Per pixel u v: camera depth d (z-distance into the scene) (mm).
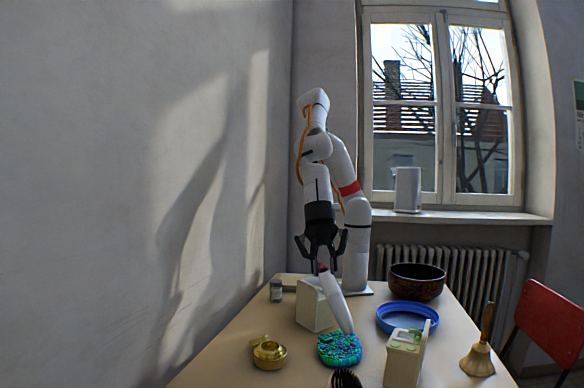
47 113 278
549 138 1178
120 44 383
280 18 1223
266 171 1129
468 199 1520
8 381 193
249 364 541
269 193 1175
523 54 1352
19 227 245
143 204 470
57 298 290
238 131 857
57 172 300
